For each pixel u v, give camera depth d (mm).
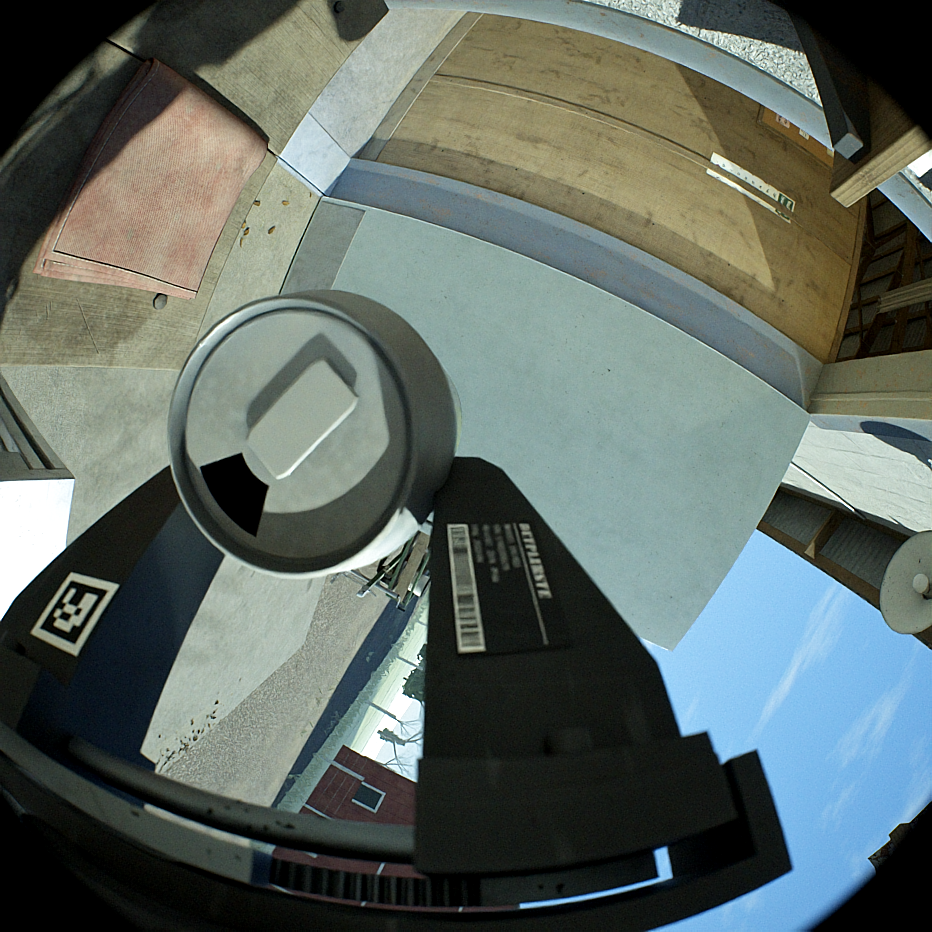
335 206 1361
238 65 182
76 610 51
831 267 1118
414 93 1316
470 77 1267
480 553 73
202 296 315
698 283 1221
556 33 1146
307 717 5672
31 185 103
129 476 1144
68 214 142
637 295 1272
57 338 188
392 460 77
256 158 262
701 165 1170
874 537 2124
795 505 3392
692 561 1355
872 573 1968
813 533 2887
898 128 78
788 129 1018
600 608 63
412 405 72
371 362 74
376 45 999
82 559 62
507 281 1304
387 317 81
